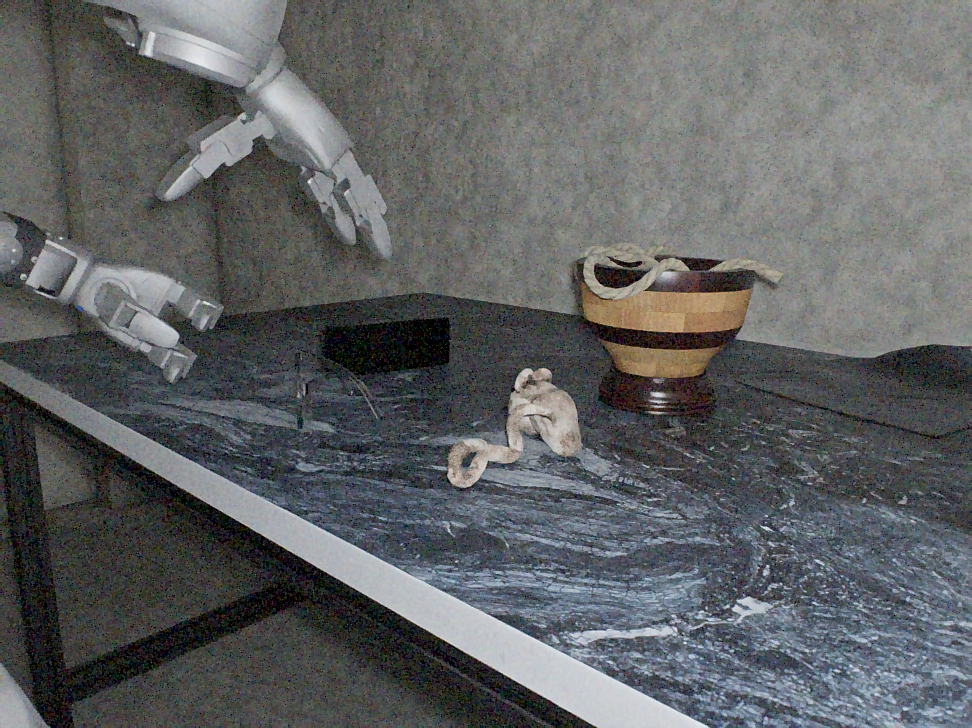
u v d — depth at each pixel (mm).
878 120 1026
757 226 1166
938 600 412
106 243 2128
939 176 986
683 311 701
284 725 1362
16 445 1026
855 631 382
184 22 360
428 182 1659
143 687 1455
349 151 594
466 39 1521
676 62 1217
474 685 425
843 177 1069
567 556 458
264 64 404
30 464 1042
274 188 2089
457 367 936
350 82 1794
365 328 880
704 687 337
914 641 374
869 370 921
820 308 1119
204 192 2311
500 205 1524
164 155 2205
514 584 424
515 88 1453
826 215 1093
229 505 571
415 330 915
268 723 1366
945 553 467
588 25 1320
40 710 1125
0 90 1989
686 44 1201
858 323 1084
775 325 1170
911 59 987
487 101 1507
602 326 745
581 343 1095
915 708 324
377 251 648
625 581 429
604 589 420
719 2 1153
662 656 360
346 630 1662
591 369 938
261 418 718
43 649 1092
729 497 550
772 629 383
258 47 388
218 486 578
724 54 1161
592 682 352
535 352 1030
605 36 1300
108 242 2131
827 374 921
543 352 1031
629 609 400
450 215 1627
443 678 443
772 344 1113
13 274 670
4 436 1013
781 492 561
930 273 1010
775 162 1132
